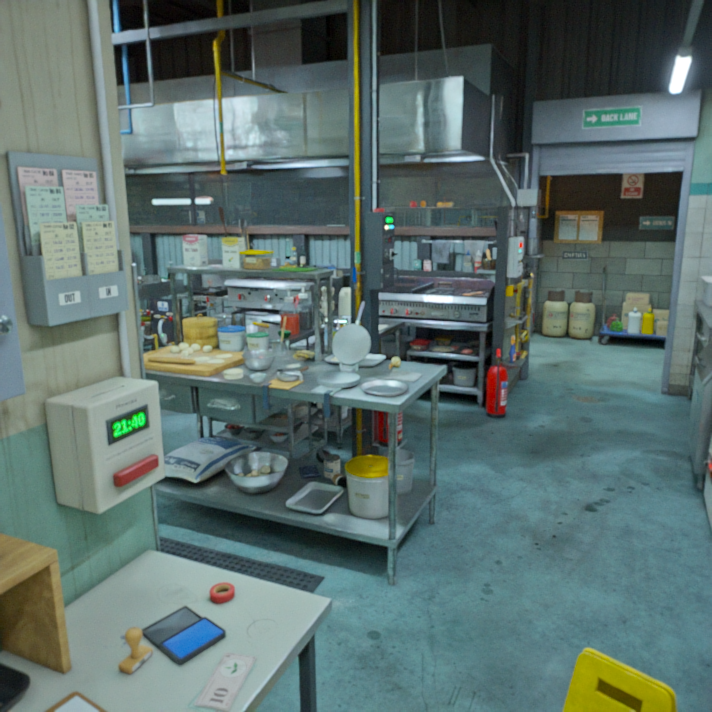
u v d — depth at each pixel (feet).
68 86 4.122
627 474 12.660
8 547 3.694
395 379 9.367
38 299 3.888
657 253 24.516
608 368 20.924
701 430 11.631
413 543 10.126
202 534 10.459
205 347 10.833
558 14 17.317
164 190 33.605
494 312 16.236
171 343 21.099
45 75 3.960
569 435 14.839
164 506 11.455
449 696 6.954
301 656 4.544
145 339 22.647
